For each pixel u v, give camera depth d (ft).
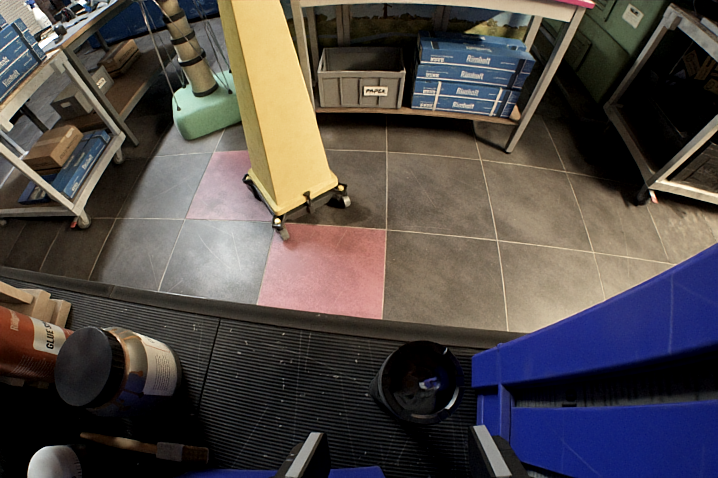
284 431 0.823
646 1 2.289
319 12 3.748
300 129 3.035
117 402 0.681
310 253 3.983
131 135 5.641
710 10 1.666
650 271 2.926
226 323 1.003
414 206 4.032
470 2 2.395
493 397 0.669
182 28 4.035
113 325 1.078
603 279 3.060
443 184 4.116
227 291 3.948
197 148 5.419
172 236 4.542
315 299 3.691
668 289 0.217
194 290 4.043
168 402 0.876
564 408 0.399
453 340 0.851
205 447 0.819
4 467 0.877
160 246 4.500
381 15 3.612
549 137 4.213
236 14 1.874
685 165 2.456
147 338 0.869
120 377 0.677
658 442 0.208
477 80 3.392
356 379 0.855
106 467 0.841
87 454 0.804
